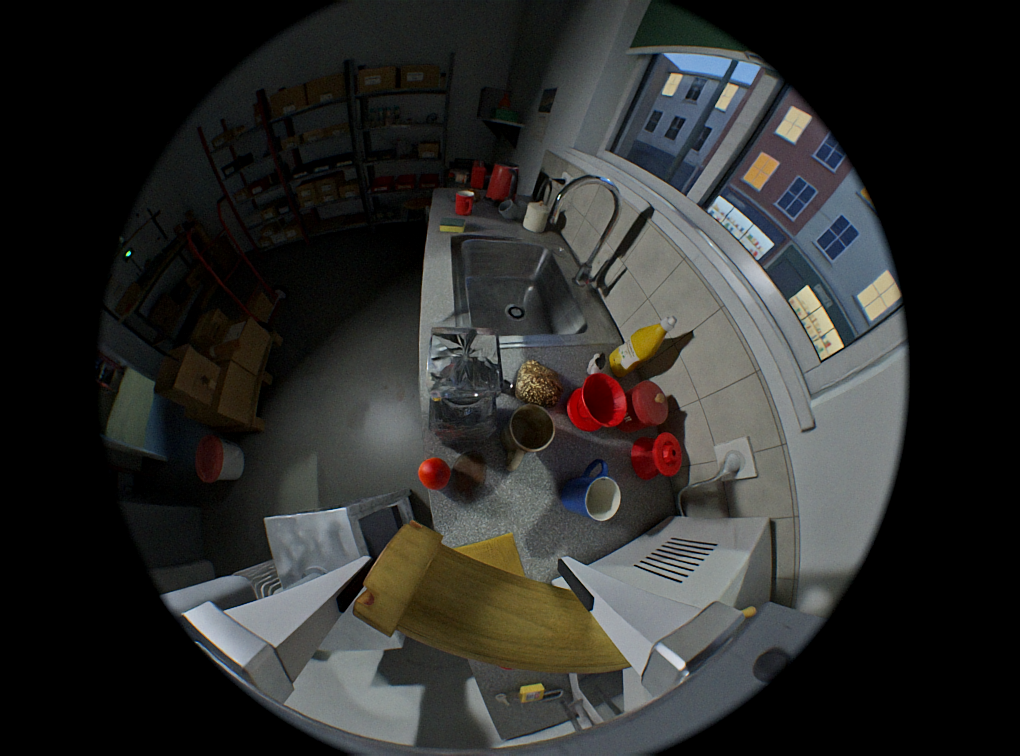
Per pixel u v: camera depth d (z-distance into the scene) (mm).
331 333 1355
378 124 973
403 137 1335
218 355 656
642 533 358
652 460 391
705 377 351
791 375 159
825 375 125
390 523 758
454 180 1108
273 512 730
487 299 793
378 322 1479
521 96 830
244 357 829
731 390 289
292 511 784
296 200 1323
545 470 396
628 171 514
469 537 315
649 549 275
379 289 1623
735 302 264
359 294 1563
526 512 353
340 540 339
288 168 1002
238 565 429
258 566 338
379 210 1824
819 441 104
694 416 381
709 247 275
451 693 201
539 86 610
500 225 781
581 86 385
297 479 883
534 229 794
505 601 50
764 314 199
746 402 255
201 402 498
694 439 377
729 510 256
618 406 408
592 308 637
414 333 1497
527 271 868
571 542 336
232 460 674
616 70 248
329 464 988
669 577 176
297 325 1314
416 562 52
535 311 814
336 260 1706
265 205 1179
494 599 50
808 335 165
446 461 370
